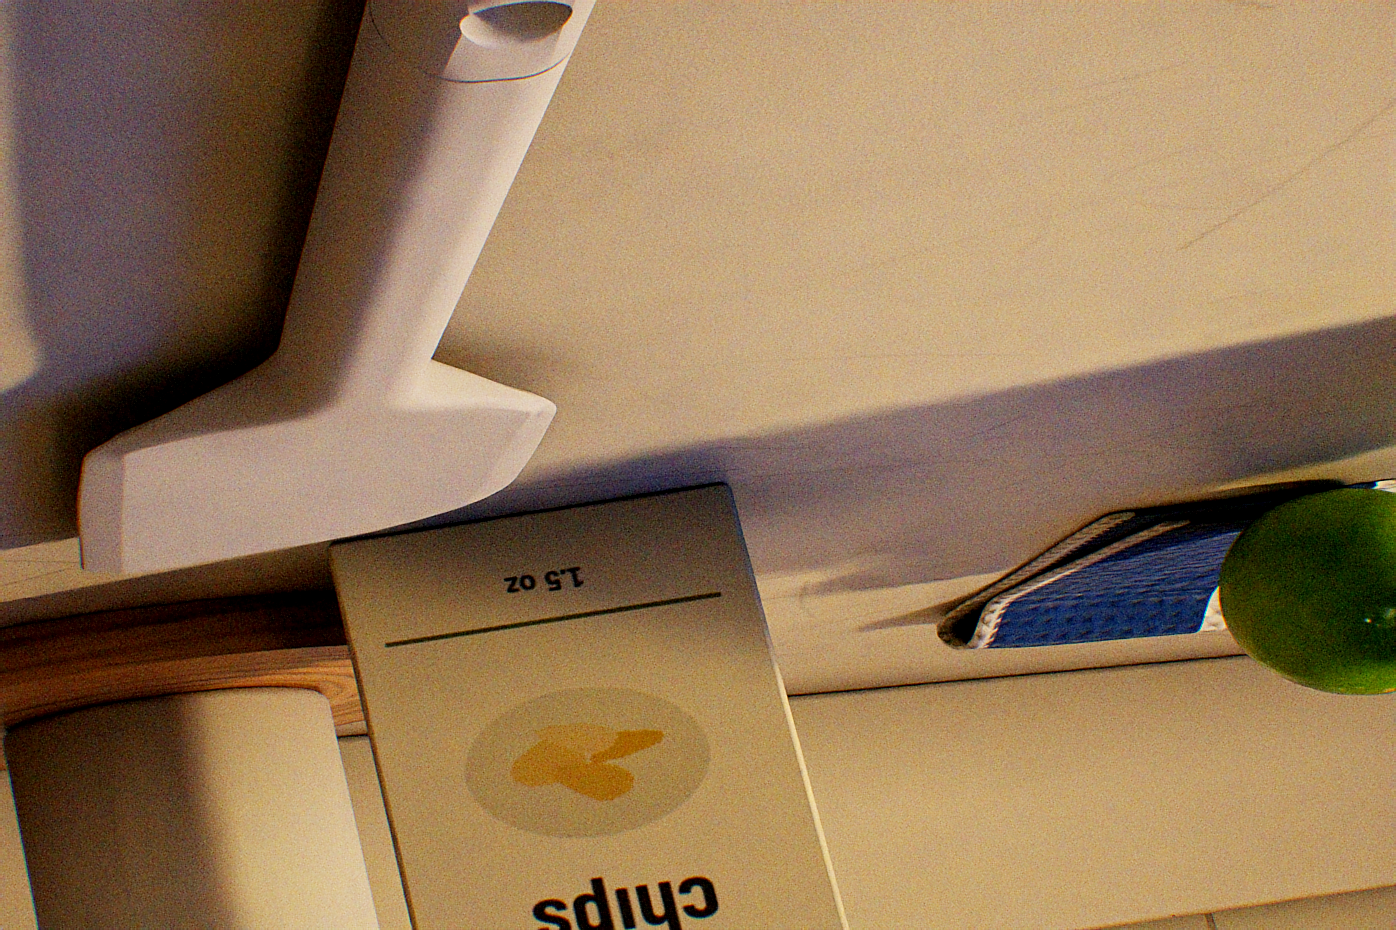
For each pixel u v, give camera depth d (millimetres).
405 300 316
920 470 546
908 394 476
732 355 429
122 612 562
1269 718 968
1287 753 966
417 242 295
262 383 375
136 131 292
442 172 273
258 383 376
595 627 520
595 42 287
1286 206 392
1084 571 694
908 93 318
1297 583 608
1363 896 974
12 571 509
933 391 477
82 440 420
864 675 867
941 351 448
